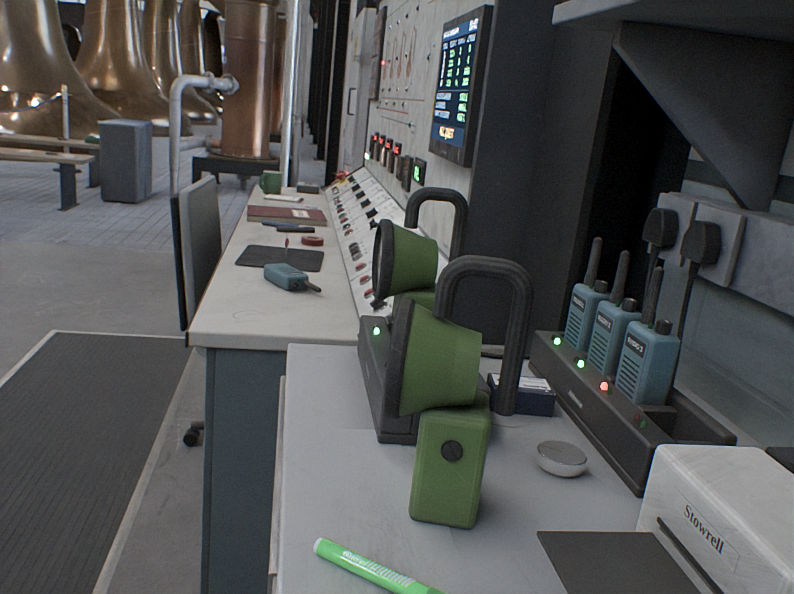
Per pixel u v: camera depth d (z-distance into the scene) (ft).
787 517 1.365
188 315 6.380
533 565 1.742
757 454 1.626
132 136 20.415
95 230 17.108
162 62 61.930
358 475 2.070
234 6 23.701
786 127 2.533
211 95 79.577
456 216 2.702
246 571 4.541
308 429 2.321
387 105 8.019
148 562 5.626
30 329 10.282
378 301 4.372
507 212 4.004
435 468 1.801
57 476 6.648
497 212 3.997
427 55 5.580
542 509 1.996
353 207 7.877
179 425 7.908
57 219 17.962
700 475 1.496
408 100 6.519
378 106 8.873
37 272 13.132
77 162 18.600
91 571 5.437
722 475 1.507
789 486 1.490
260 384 4.141
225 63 24.516
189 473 6.964
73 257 14.442
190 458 7.242
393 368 1.675
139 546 5.805
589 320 2.809
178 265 6.277
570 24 2.583
